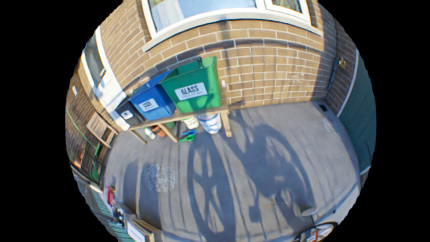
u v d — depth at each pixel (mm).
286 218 299
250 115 918
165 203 499
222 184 569
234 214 417
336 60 332
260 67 674
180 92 511
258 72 714
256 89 836
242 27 440
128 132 1235
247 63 659
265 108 940
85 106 489
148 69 631
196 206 483
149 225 313
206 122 739
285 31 395
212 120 737
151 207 462
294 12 233
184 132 946
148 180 639
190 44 536
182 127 1000
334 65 402
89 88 449
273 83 774
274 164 577
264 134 752
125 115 617
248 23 409
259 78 751
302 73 646
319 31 224
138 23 265
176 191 568
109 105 853
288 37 427
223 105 613
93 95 586
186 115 626
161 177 655
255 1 273
